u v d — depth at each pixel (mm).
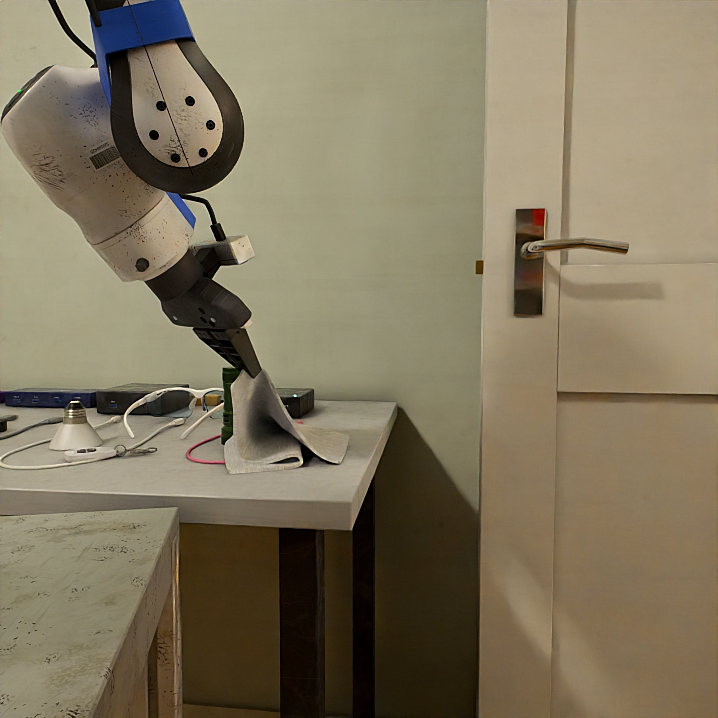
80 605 363
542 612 883
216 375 1241
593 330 845
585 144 842
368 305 1189
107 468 664
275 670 1271
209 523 563
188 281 600
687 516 860
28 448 766
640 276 832
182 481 611
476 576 1200
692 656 873
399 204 1167
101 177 519
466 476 1188
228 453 719
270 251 1207
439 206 1157
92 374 1277
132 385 1103
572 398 869
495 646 896
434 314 1173
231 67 1191
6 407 1113
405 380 1190
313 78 1171
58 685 285
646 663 882
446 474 1193
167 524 504
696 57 816
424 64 1142
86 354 1276
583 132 841
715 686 872
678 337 831
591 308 843
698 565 863
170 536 496
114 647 317
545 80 829
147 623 404
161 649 518
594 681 894
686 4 813
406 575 1219
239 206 1209
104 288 1260
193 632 1289
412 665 1230
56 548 453
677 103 823
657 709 885
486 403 872
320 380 1213
